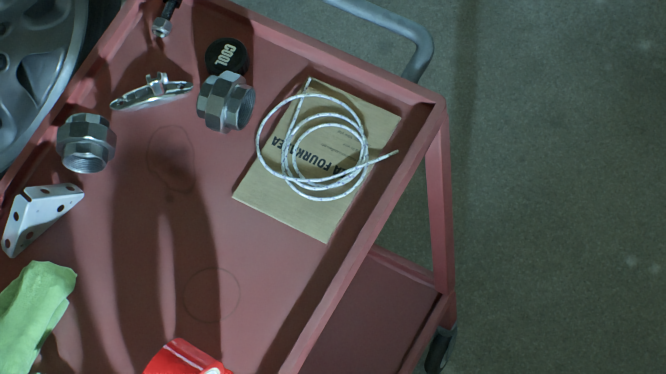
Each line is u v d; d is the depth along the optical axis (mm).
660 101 2572
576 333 2398
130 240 1660
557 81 2609
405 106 1702
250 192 1668
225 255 1640
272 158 1684
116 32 1765
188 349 1506
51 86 2533
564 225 2485
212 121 1666
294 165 1673
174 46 1769
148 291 1630
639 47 2624
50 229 1676
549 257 2462
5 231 1662
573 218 2489
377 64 2660
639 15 2654
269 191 1666
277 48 1754
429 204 1904
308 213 1649
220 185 1680
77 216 1680
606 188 2508
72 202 1681
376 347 2167
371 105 1702
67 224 1676
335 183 1654
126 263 1648
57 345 1611
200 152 1701
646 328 2390
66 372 1596
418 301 2193
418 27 1730
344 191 1657
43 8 2502
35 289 1598
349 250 1629
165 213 1671
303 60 1743
